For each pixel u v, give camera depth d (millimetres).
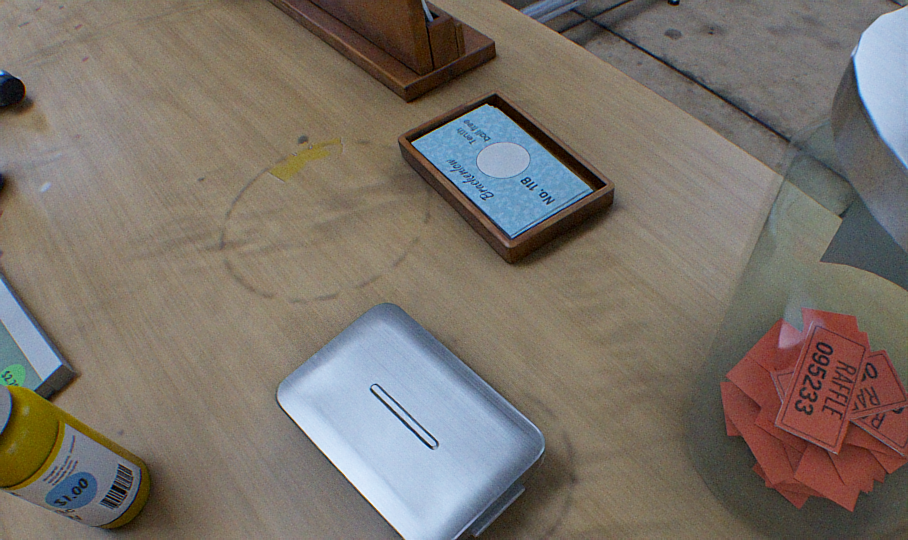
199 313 273
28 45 385
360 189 306
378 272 283
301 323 270
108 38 381
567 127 327
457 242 291
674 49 1817
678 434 250
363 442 222
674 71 1765
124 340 266
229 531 229
